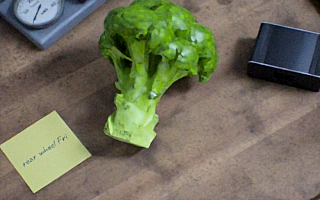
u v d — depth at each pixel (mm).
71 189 771
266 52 798
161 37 702
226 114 804
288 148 777
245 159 774
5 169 788
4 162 793
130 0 896
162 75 735
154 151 787
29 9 863
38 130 810
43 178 778
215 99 815
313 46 797
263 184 758
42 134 807
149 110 752
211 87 823
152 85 740
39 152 796
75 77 844
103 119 812
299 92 812
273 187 755
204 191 758
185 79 831
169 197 758
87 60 855
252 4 880
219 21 870
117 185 769
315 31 853
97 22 883
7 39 879
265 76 813
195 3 887
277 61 791
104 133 803
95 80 839
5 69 857
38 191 772
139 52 736
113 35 735
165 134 796
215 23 869
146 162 781
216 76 830
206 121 801
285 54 795
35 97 833
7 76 851
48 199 766
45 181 776
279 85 818
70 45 868
